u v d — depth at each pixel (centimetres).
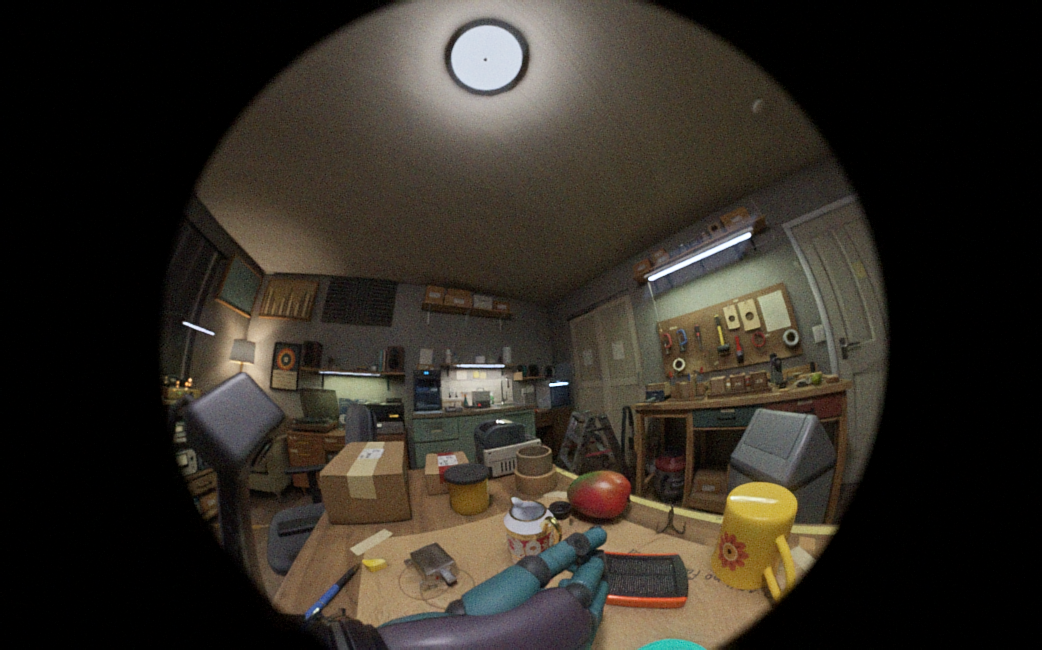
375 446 38.3
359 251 146.8
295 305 137.3
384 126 53.3
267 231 74.4
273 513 46.1
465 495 29.4
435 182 100.3
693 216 122.5
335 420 148.2
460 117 60.8
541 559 7.1
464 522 26.4
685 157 72.4
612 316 226.3
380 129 54.1
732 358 107.3
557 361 308.5
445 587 11.8
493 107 57.9
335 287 171.5
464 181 104.1
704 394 99.1
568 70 38.3
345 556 11.5
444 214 130.5
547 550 8.0
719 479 75.8
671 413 108.1
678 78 27.6
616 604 8.3
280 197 58.0
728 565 6.2
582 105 56.2
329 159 56.3
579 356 276.3
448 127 65.2
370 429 59.6
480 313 261.7
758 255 84.4
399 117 51.6
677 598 6.1
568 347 288.7
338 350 165.8
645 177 96.9
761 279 85.3
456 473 33.1
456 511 29.1
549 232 163.1
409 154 75.4
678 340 151.4
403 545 17.7
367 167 73.5
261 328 111.2
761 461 35.5
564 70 38.5
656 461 123.2
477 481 30.7
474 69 34.3
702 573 7.9
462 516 28.2
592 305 252.8
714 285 122.1
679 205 114.8
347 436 70.3
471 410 183.5
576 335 284.0
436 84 40.4
